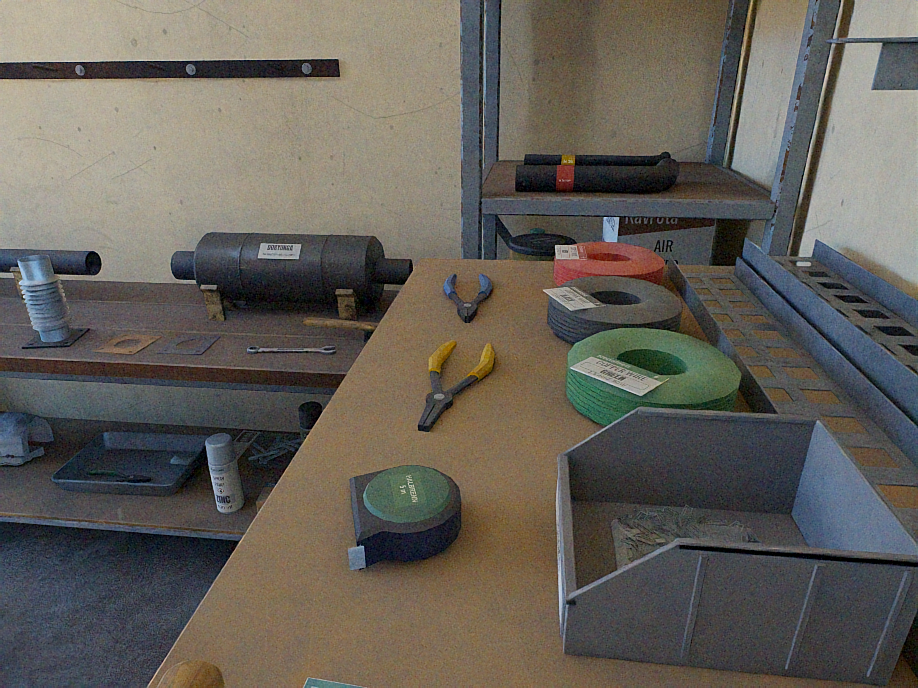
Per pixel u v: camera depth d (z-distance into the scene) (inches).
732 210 40.81
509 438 20.49
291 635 13.39
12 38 62.17
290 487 18.16
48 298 53.08
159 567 65.48
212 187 65.94
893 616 11.41
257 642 13.23
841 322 24.36
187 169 65.48
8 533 70.49
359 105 60.75
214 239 59.10
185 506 62.34
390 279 58.73
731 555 11.35
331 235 59.21
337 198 64.79
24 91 64.20
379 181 63.54
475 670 12.58
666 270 37.44
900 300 26.99
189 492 64.42
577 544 15.67
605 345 22.69
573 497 17.27
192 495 63.96
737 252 54.19
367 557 14.80
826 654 12.02
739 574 11.50
